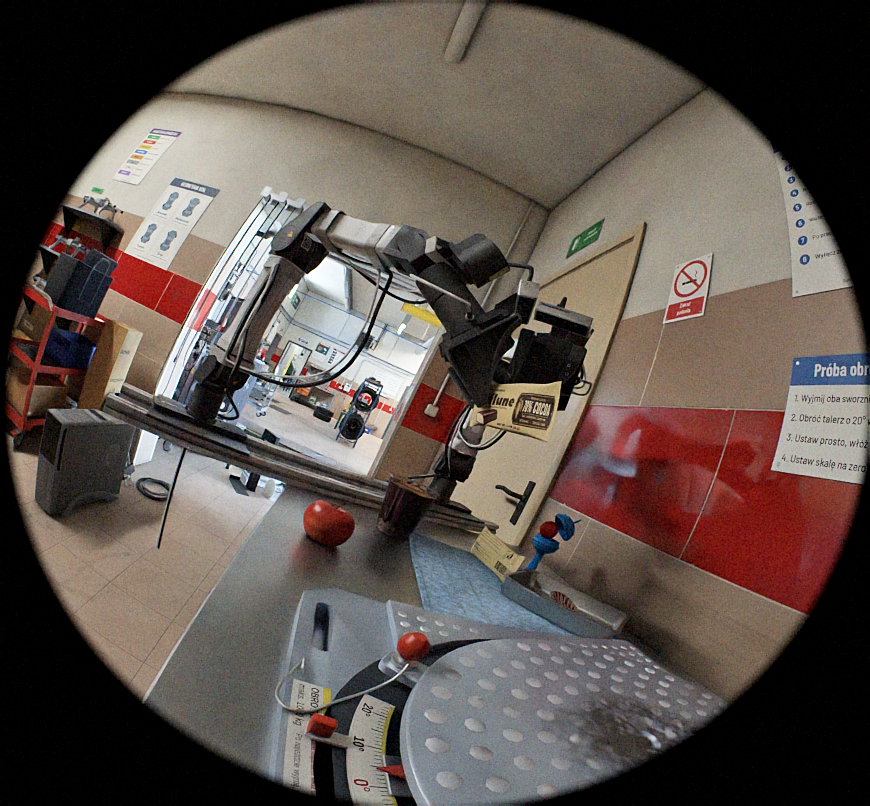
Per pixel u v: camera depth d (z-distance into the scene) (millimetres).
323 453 6223
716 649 346
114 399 455
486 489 1459
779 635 261
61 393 1461
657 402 781
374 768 111
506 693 199
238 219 2086
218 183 2032
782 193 489
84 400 1532
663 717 177
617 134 1483
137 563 1152
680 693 221
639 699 210
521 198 2482
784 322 474
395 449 2330
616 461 834
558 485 1019
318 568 394
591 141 1638
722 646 340
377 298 11761
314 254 639
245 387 2816
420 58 1391
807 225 414
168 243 1973
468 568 616
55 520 941
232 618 226
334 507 499
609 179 1637
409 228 522
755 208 589
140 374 1971
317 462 832
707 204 793
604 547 726
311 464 823
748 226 612
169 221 1962
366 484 918
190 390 2679
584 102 1358
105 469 1351
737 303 615
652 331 899
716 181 760
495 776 107
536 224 2506
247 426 5312
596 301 1289
